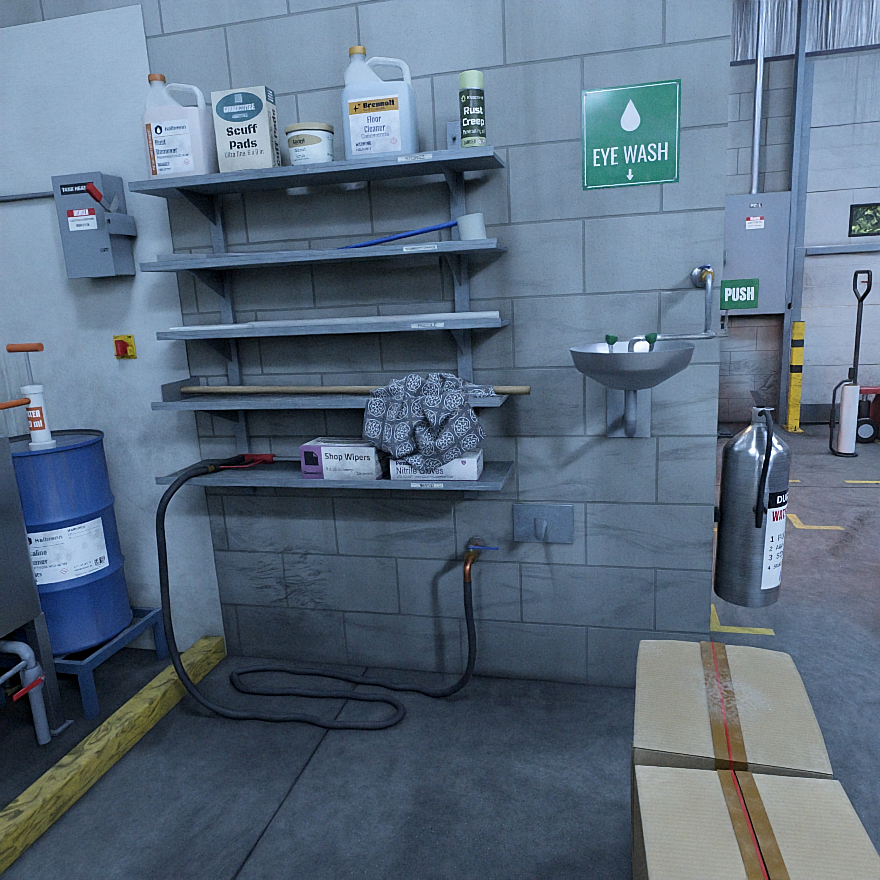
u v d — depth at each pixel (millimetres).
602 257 1901
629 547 2067
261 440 2274
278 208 2084
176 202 2156
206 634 2499
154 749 1995
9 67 2181
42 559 2106
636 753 1140
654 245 1864
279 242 2107
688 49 1743
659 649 1439
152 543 2465
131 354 2293
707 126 1771
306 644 2413
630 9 1753
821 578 2868
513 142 1888
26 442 2277
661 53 1759
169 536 2441
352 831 1651
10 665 2182
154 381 2314
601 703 2100
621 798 1711
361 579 2304
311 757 1924
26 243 2309
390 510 2223
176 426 2333
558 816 1664
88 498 2165
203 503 2377
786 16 5410
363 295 2083
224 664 2441
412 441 1870
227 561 2412
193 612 2491
